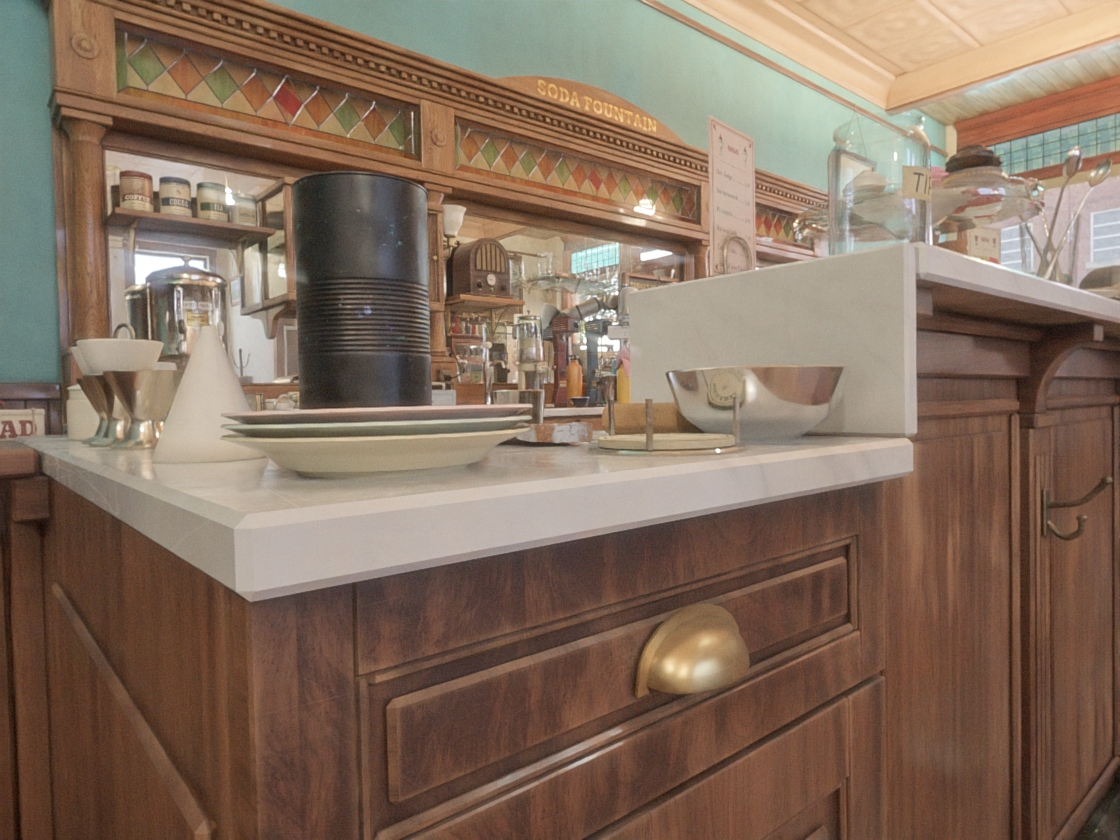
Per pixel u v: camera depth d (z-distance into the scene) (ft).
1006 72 19.410
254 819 0.858
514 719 1.118
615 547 1.254
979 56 19.577
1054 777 3.792
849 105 20.346
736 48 16.834
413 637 0.995
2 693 2.674
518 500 1.013
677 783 1.367
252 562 0.777
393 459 1.102
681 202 15.480
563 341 12.653
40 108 8.230
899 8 17.273
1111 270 5.955
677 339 2.467
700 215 15.104
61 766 2.195
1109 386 4.628
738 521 1.491
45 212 8.266
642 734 1.304
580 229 13.505
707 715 1.427
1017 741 3.383
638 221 13.819
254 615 0.854
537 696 1.148
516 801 1.114
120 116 8.181
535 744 1.149
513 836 1.111
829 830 1.792
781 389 1.704
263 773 0.862
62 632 2.049
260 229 9.092
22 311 8.132
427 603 1.009
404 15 11.256
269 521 0.793
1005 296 2.329
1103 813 4.401
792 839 1.680
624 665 1.279
